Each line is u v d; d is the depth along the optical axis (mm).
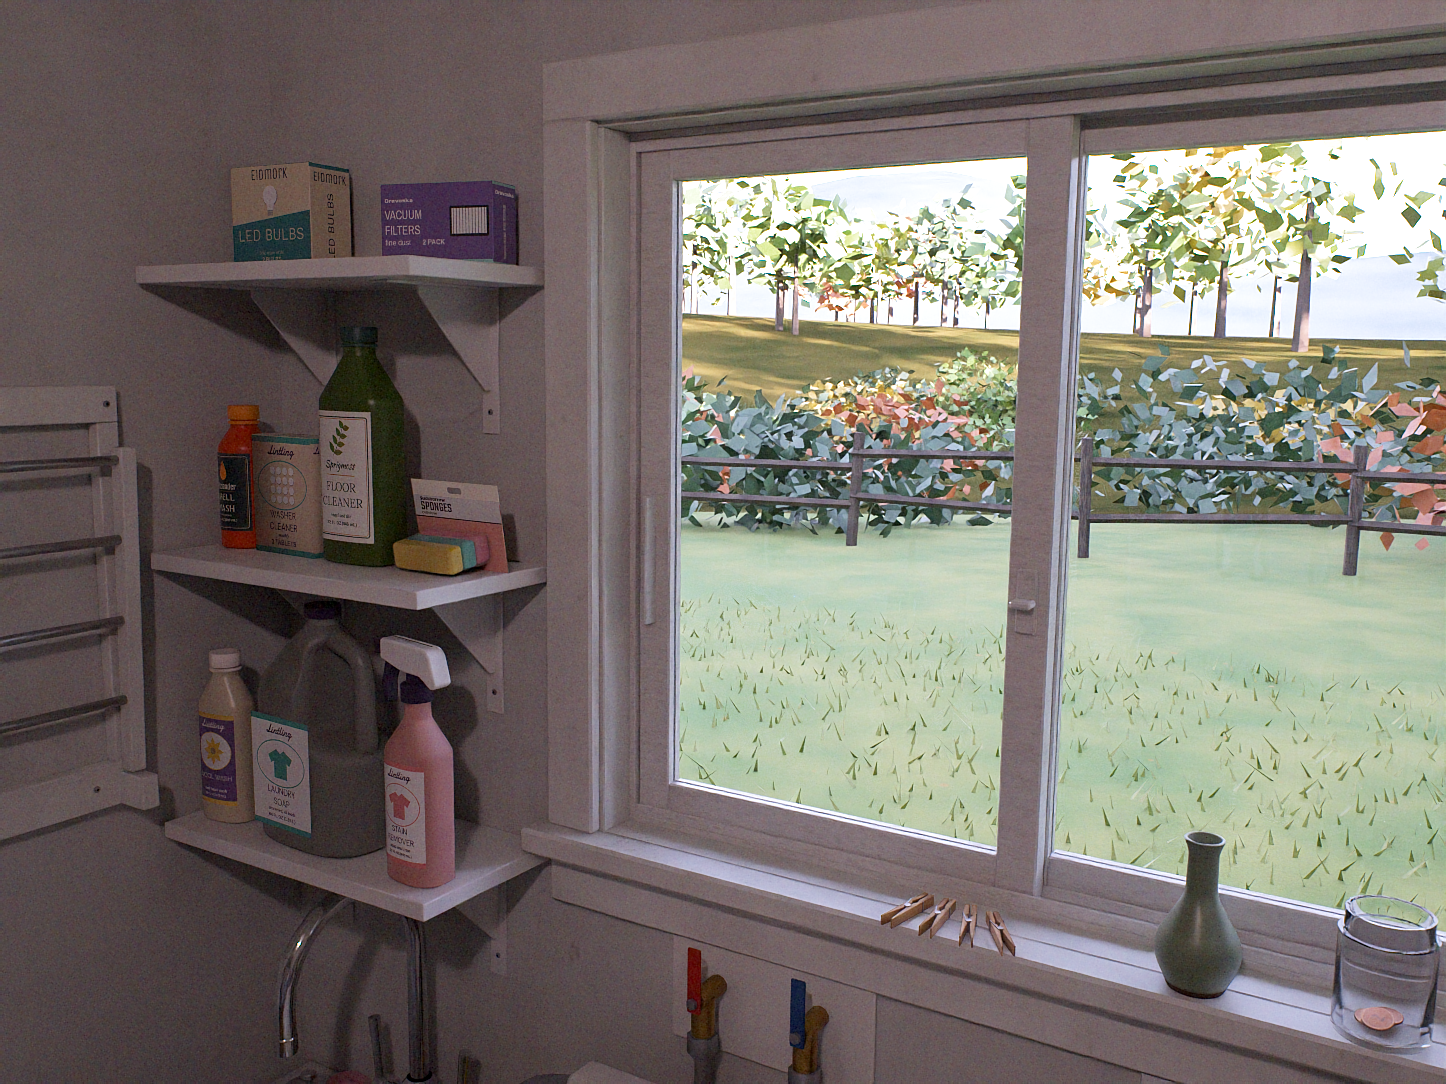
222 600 1572
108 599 1424
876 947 1207
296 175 1442
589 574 1370
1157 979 1096
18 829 1359
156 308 1463
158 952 1538
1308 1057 1010
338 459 1388
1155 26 1007
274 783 1437
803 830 1345
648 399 1385
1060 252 1134
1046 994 1123
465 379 1454
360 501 1379
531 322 1394
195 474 1525
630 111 1274
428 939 1593
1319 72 1007
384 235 1368
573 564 1379
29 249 1335
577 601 1382
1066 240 1131
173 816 1539
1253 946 1142
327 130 1523
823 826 1331
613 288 1352
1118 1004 1087
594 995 1458
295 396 1606
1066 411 1180
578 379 1346
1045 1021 1157
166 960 1548
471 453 1462
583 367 1341
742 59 1201
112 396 1407
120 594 1415
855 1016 1270
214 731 1498
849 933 1218
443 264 1244
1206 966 1047
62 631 1356
